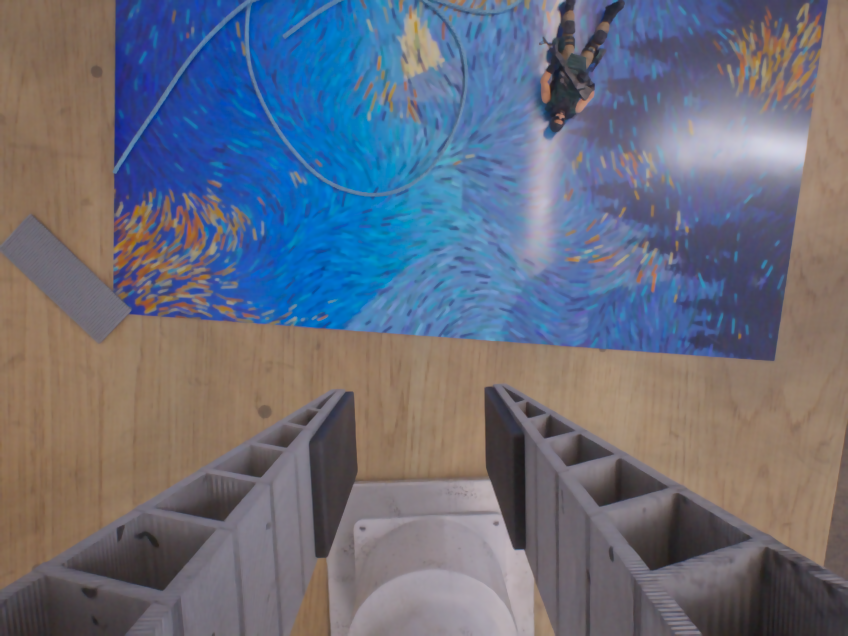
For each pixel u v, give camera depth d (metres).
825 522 0.405
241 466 0.062
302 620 0.405
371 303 0.377
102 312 0.372
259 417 0.386
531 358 0.386
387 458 0.392
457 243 0.374
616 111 0.366
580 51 0.361
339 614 0.395
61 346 0.377
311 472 0.068
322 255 0.373
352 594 0.393
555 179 0.370
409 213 0.371
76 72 0.357
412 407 0.388
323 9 0.352
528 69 0.362
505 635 0.319
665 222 0.376
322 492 0.069
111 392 0.382
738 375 0.391
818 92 0.369
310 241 0.371
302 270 0.374
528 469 0.067
